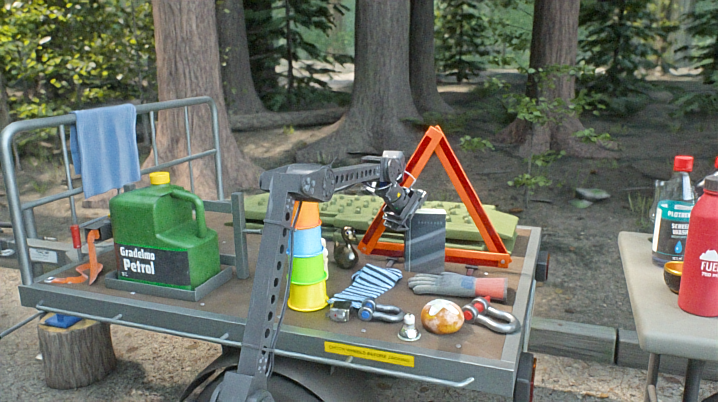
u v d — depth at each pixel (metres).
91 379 2.162
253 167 4.882
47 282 1.545
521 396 1.185
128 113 1.816
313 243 1.330
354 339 1.227
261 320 0.893
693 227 1.018
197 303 1.412
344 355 1.228
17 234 1.492
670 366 2.194
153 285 1.452
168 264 1.430
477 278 1.476
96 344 2.154
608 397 2.055
